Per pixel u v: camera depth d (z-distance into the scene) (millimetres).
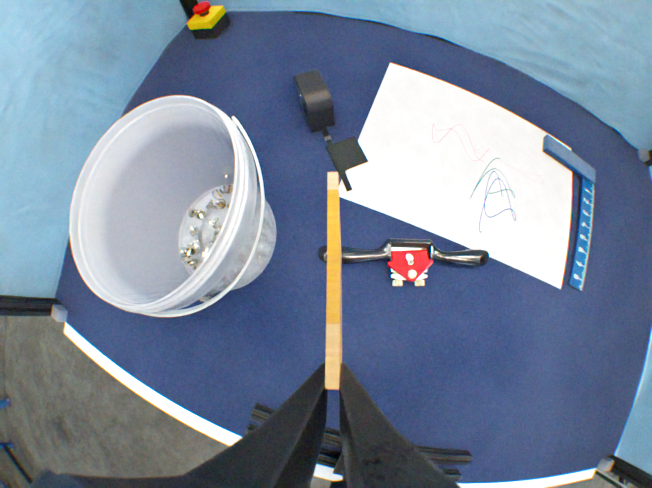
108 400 1085
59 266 395
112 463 987
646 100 248
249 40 475
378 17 453
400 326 346
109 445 1018
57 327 1195
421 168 388
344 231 377
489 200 371
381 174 390
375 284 360
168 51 496
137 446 1020
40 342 1180
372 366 337
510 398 305
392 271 350
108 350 362
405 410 320
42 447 986
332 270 84
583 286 327
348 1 428
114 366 359
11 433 996
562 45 300
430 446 302
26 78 212
